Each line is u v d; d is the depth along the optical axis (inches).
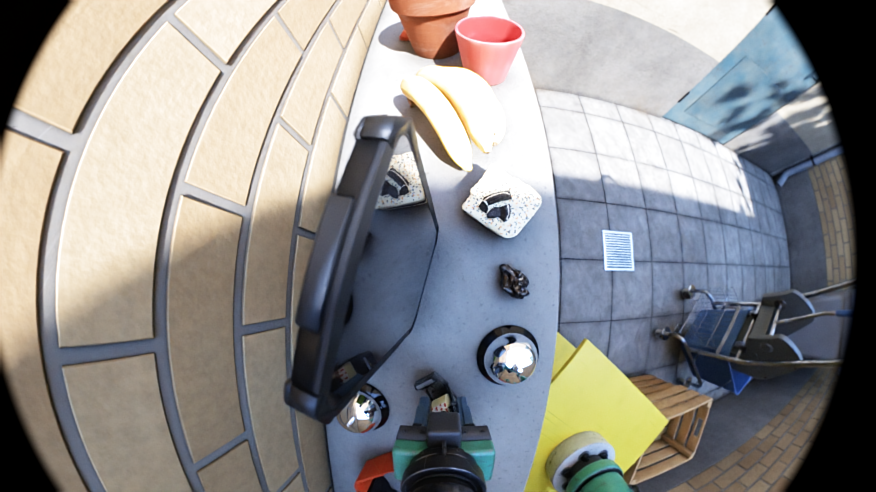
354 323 3.28
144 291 3.03
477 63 10.39
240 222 6.42
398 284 5.56
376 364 5.19
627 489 5.75
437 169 11.98
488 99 9.38
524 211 9.42
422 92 8.84
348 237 2.64
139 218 2.87
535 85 39.16
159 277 3.56
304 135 9.34
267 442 6.43
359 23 12.05
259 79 5.81
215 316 5.33
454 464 3.98
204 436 3.82
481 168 11.64
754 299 22.73
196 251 4.70
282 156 8.12
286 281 9.08
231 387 5.49
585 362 12.73
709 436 14.49
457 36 9.28
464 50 9.91
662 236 32.04
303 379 2.49
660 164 33.53
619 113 36.42
